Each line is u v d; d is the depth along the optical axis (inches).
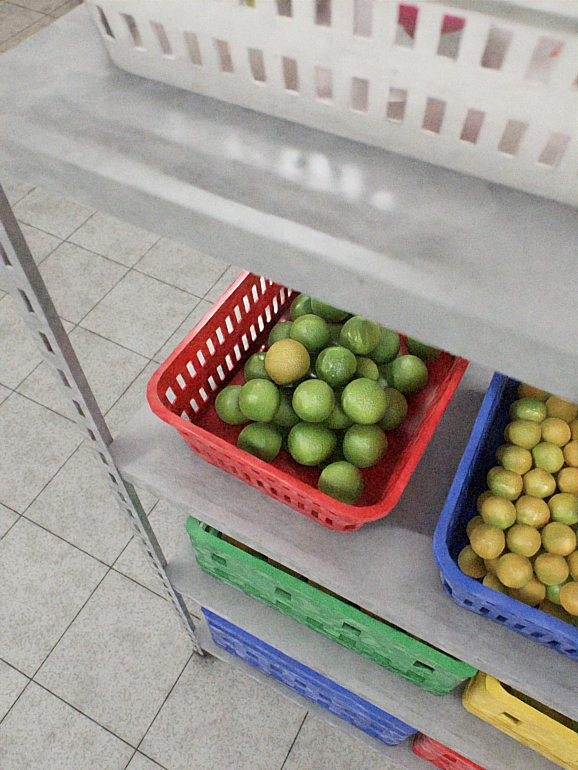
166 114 13.73
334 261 11.22
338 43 11.54
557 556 21.86
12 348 79.24
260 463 22.49
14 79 14.44
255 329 30.14
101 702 56.38
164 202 12.26
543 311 10.59
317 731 55.33
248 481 26.23
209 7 12.16
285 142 13.21
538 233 11.71
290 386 28.88
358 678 37.62
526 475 24.04
